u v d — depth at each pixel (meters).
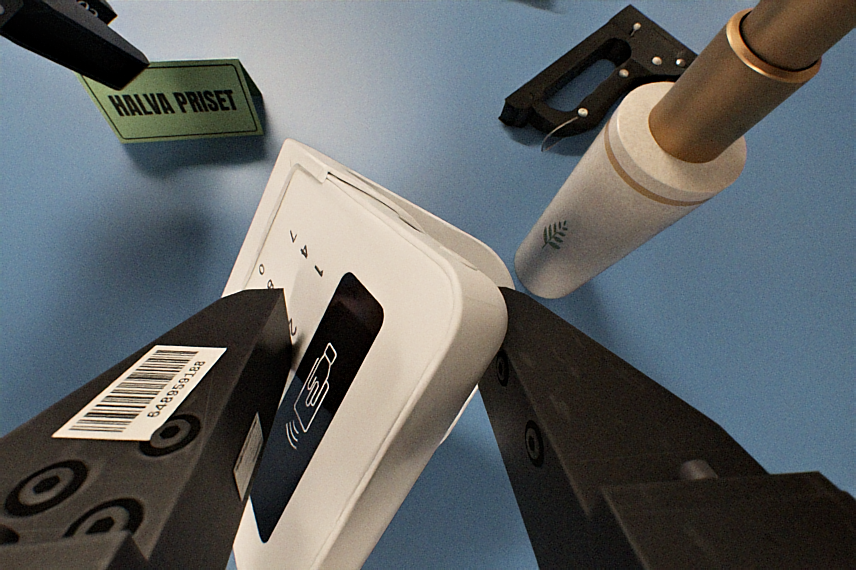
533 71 0.348
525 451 0.074
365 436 0.082
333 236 0.110
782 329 0.290
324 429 0.094
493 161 0.313
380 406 0.081
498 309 0.080
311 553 0.087
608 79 0.327
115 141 0.286
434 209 0.294
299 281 0.120
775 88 0.111
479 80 0.339
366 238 0.098
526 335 0.091
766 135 0.351
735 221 0.318
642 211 0.159
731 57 0.112
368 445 0.081
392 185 0.297
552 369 0.080
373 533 0.092
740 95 0.116
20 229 0.259
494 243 0.290
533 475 0.070
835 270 0.312
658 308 0.286
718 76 0.117
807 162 0.346
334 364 0.096
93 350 0.239
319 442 0.094
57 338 0.240
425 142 0.313
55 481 0.051
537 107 0.311
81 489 0.051
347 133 0.308
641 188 0.149
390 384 0.080
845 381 0.282
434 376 0.073
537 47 0.358
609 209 0.169
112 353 0.240
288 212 0.138
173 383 0.070
